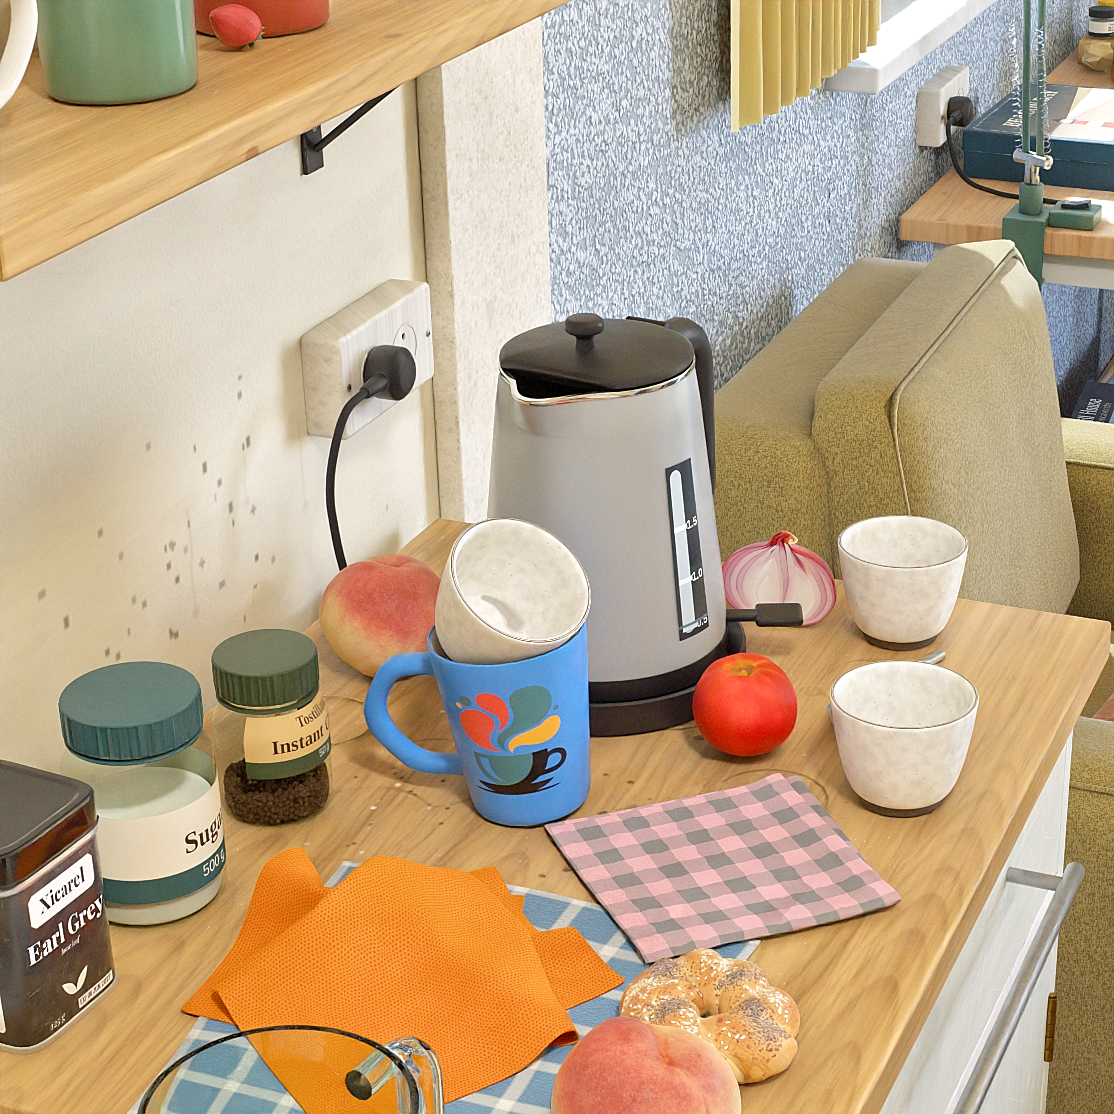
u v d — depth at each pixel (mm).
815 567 1540
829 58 2306
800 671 1509
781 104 2223
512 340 1444
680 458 1411
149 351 1403
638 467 1395
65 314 1320
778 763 1403
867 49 2568
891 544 1561
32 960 1148
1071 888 1434
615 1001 1188
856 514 2041
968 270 2287
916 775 1314
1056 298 3776
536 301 1856
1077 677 1489
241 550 1536
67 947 1170
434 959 1190
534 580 1344
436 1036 1161
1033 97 3040
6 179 1018
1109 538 2516
